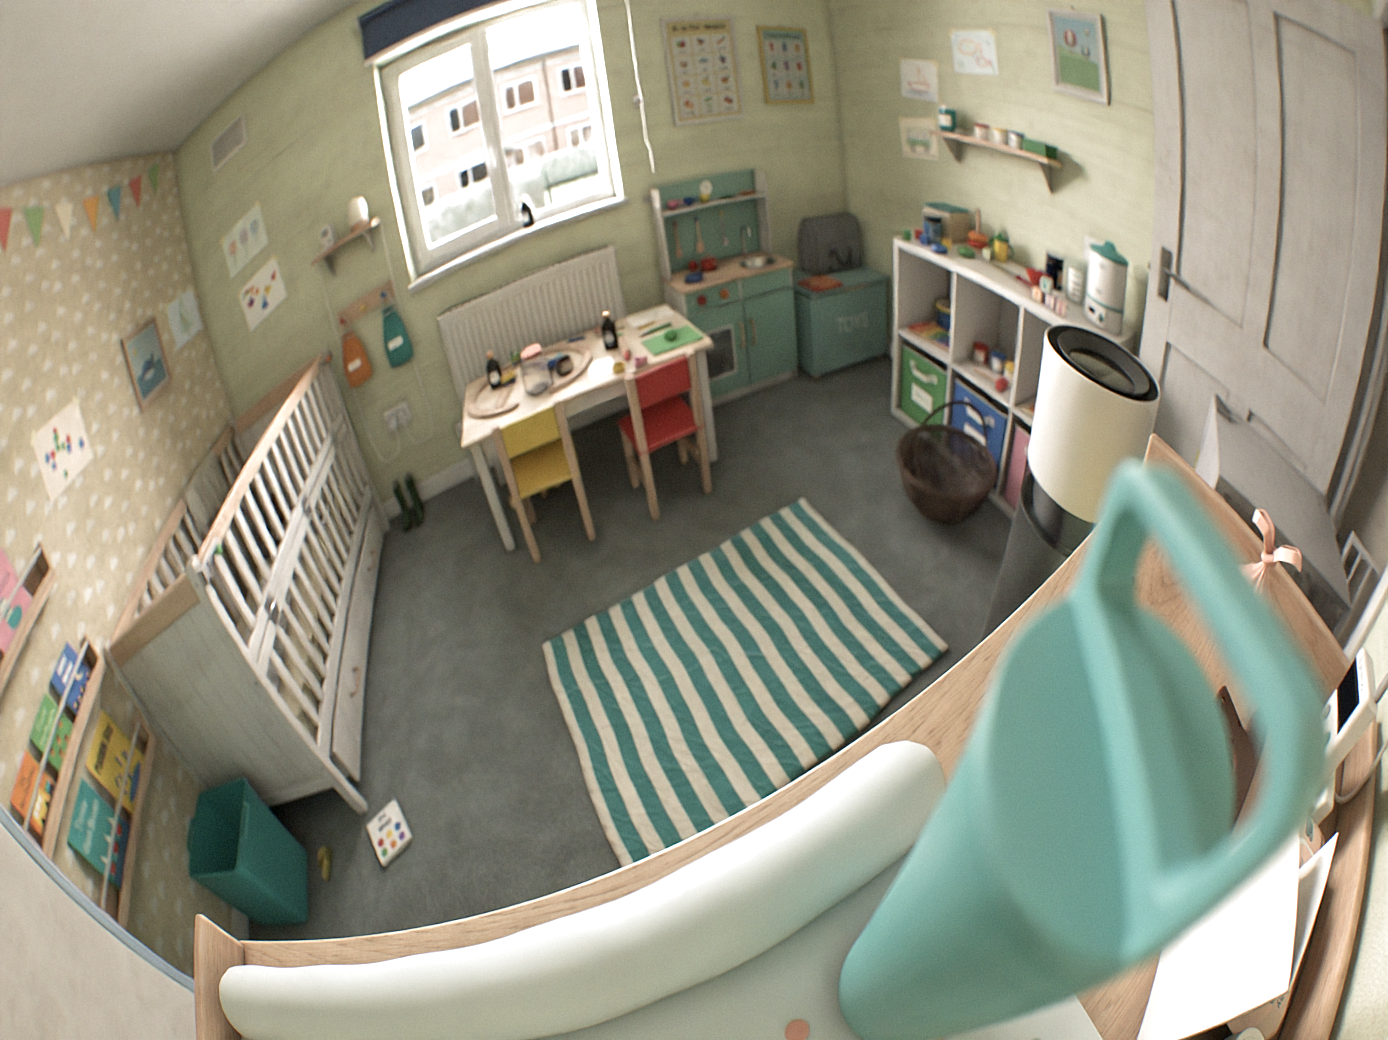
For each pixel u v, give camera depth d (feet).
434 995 0.596
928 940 0.270
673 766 4.293
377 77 4.530
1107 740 0.198
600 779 4.256
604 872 3.659
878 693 4.439
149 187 2.150
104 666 1.506
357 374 6.343
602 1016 0.644
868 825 0.797
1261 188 1.160
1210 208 1.927
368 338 6.390
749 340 8.109
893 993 0.355
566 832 3.940
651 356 6.425
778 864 0.778
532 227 6.945
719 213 7.841
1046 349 2.017
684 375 6.002
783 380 8.847
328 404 5.847
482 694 5.090
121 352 2.189
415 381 7.110
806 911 0.742
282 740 3.208
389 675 5.376
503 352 7.287
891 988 0.358
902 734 1.091
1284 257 1.179
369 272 5.928
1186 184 2.110
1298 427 1.490
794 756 4.170
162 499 3.215
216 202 3.687
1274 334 1.595
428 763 4.483
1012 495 5.628
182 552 3.589
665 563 6.138
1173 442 3.369
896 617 5.000
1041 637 0.262
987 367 5.878
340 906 3.173
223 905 2.349
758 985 0.704
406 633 5.864
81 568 1.417
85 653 1.287
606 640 5.403
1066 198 4.158
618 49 5.884
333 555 5.194
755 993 0.693
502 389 6.610
